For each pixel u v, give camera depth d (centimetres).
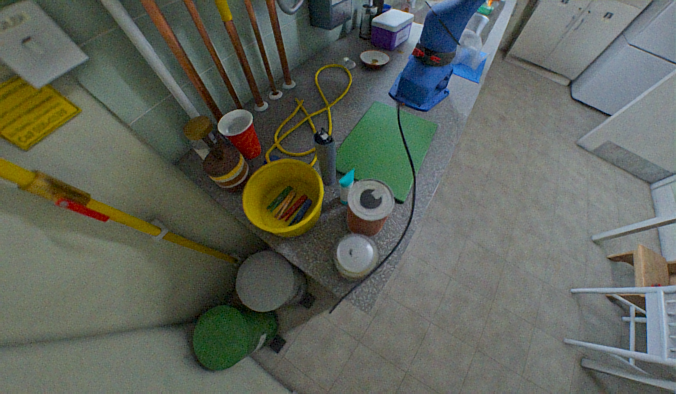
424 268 123.7
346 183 37.3
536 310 109.3
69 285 39.3
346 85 65.1
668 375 87.0
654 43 138.2
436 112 59.5
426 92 56.3
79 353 42.2
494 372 95.2
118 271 49.4
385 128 54.2
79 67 26.7
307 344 104.0
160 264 61.8
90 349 45.3
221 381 70.1
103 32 27.0
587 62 193.5
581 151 171.6
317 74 67.3
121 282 51.5
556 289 114.5
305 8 59.3
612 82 175.5
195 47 40.6
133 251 51.3
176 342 72.4
